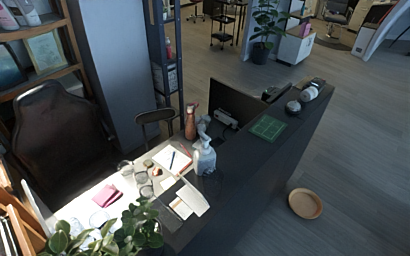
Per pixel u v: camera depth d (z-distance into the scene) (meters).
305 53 3.909
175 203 0.812
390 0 4.435
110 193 1.159
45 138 1.323
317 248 1.685
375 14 4.569
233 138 1.069
